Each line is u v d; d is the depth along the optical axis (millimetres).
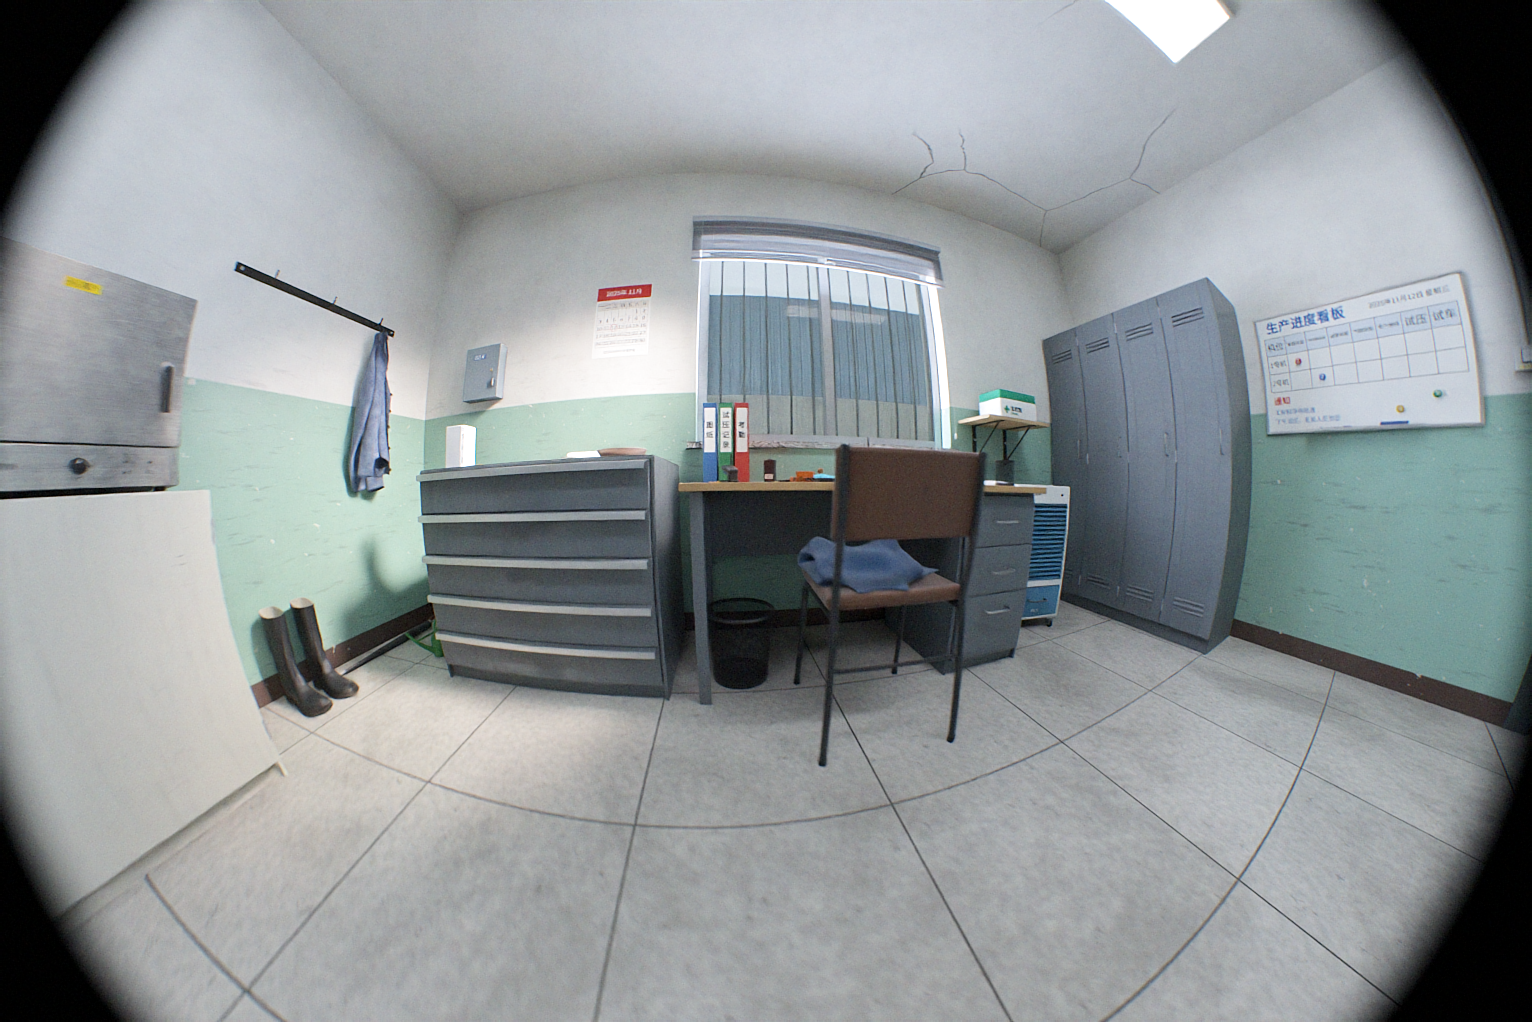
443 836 414
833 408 1834
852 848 534
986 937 269
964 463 775
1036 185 1201
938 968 242
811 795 706
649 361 1644
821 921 372
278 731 417
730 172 1546
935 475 779
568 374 1610
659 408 1672
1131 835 326
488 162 1075
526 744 802
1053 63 457
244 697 275
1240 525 740
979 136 1008
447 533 997
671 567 1389
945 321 1688
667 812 645
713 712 1080
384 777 492
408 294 1192
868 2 457
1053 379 1775
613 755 828
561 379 1609
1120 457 1328
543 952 258
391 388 1233
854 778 752
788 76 863
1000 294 1764
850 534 803
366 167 607
